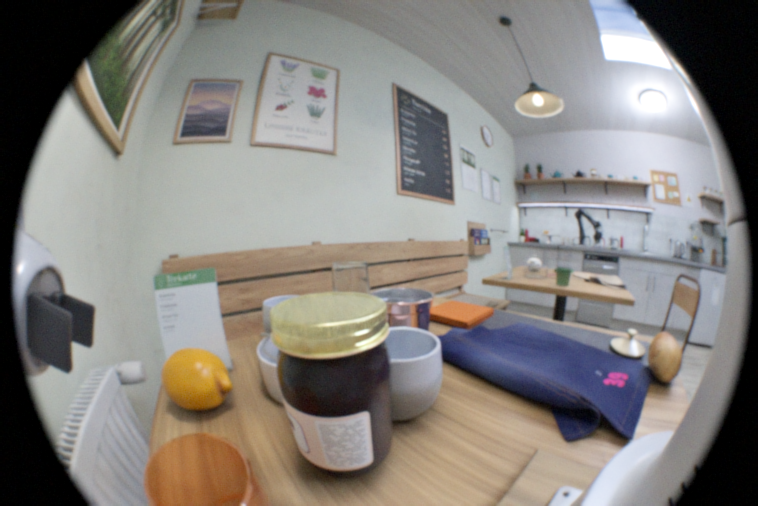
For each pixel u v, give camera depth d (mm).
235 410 196
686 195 764
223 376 194
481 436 168
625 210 1675
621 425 103
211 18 330
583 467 84
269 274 883
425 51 1230
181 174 605
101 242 261
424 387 181
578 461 100
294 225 971
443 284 1676
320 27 778
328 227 1084
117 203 334
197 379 165
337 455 116
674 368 98
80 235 159
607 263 1679
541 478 94
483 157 2067
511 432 164
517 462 127
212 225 735
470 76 1504
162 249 604
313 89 884
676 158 732
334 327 106
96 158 159
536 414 178
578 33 442
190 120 559
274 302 392
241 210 806
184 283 248
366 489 123
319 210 1040
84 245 179
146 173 494
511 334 375
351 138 1088
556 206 2477
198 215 689
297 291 972
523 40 817
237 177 768
